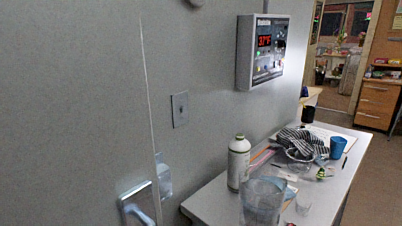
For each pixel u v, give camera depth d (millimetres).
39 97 361
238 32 861
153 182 595
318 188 880
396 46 3299
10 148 349
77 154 429
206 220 749
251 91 1065
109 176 492
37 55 346
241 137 804
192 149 842
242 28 845
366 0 6945
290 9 1156
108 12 407
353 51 4684
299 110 1882
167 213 825
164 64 651
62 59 372
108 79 438
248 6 883
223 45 828
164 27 621
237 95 982
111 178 497
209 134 899
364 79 3180
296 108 1601
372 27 3414
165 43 636
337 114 3986
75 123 412
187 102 752
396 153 2753
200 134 856
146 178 573
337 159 1060
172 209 841
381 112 3168
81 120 419
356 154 1102
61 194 425
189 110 778
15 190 368
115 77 447
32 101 356
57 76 373
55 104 380
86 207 469
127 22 438
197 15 699
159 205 635
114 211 525
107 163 481
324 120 3753
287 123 1539
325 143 1203
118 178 511
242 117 1062
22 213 384
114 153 487
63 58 373
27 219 392
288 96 1431
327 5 7742
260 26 843
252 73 884
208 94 833
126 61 456
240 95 1001
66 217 443
